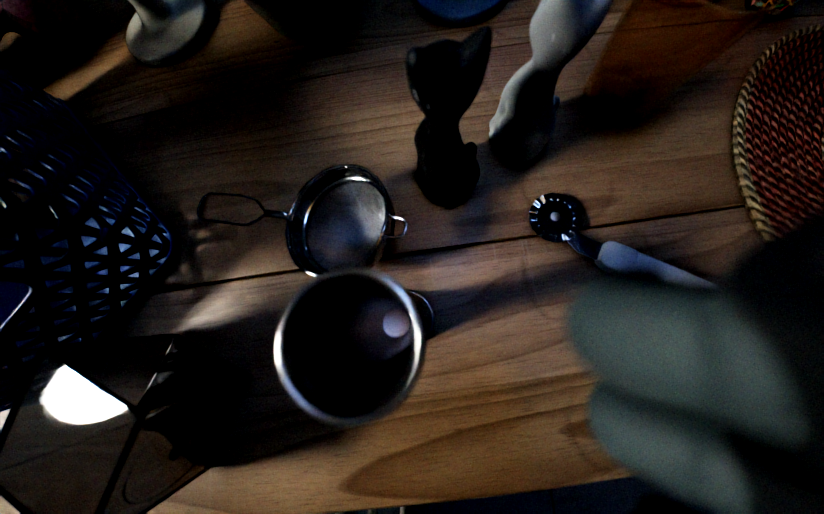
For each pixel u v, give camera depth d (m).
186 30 0.238
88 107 0.245
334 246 0.204
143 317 0.205
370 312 0.130
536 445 0.173
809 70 0.199
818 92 0.196
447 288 0.194
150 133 0.234
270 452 0.182
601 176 0.201
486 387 0.181
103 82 0.249
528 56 0.222
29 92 0.202
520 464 0.172
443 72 0.102
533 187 0.203
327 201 0.193
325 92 0.228
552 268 0.192
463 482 0.172
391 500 0.173
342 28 0.239
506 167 0.207
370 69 0.229
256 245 0.209
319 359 0.088
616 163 0.202
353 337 0.115
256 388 0.190
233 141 0.226
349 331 0.113
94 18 0.266
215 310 0.202
